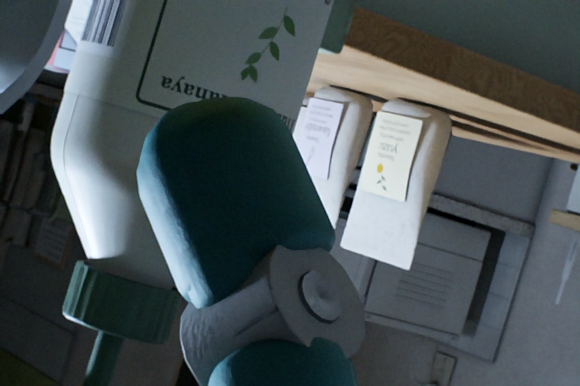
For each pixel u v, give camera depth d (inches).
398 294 143.84
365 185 59.63
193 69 19.24
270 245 7.51
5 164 226.17
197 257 7.58
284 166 7.70
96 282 20.12
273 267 7.41
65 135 19.89
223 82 19.32
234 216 7.53
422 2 50.17
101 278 20.10
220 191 7.57
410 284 144.28
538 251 147.54
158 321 20.30
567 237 145.07
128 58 19.40
